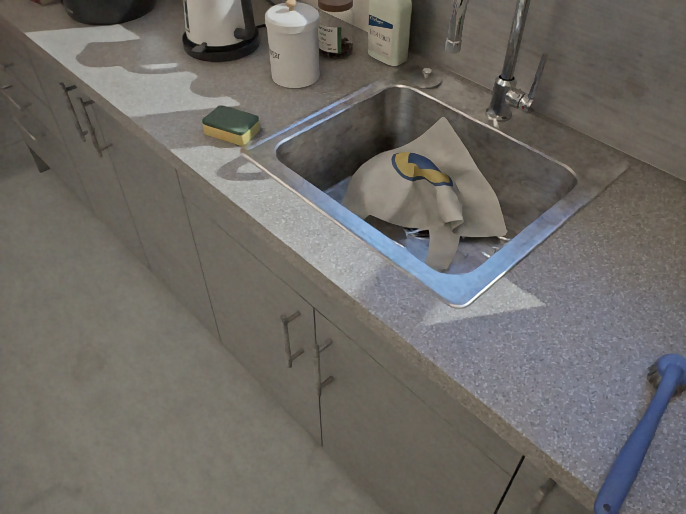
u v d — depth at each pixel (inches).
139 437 65.93
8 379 71.11
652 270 35.08
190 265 60.42
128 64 52.21
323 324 42.67
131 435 66.09
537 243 36.45
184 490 61.80
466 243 46.12
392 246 36.31
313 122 45.74
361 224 37.69
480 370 30.22
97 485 62.16
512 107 47.15
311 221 38.02
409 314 32.74
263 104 47.69
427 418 37.93
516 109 46.95
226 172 41.54
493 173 47.15
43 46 54.52
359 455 51.57
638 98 40.44
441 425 36.97
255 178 41.07
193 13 50.44
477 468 36.33
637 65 39.35
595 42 40.67
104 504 60.78
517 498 34.52
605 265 35.35
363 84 49.89
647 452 27.16
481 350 31.08
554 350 31.08
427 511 46.33
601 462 26.82
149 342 74.91
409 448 42.59
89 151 67.22
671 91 38.58
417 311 32.89
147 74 51.00
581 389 29.46
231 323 60.14
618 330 32.00
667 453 27.13
